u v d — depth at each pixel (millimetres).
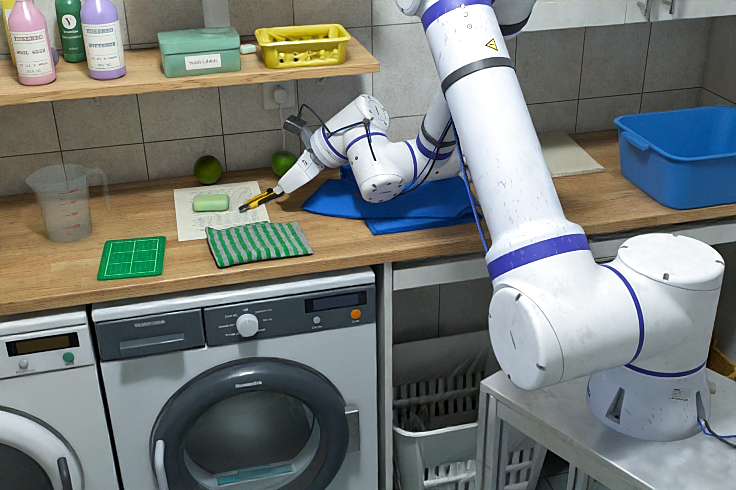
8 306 1727
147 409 1907
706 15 2043
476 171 1359
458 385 2684
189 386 1898
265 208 2093
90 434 1899
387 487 2211
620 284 1292
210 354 1886
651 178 2088
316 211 2057
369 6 2209
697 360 1361
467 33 1374
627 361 1313
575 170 2246
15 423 1805
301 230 1976
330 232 1974
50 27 2041
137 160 2234
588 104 2493
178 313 1820
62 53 2073
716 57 2477
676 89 2545
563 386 1525
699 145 2302
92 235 1978
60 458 1853
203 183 2235
